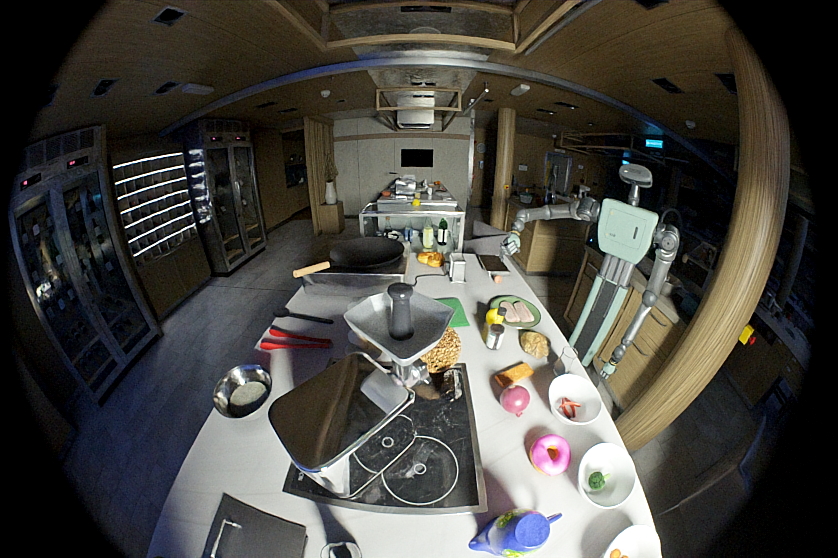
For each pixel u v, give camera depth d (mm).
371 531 255
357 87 2321
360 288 939
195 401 1166
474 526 259
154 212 1810
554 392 504
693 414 771
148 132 1446
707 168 1804
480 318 853
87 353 718
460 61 1523
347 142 5027
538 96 2180
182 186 2161
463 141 4938
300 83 1883
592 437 382
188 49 573
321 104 2910
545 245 2824
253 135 3875
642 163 5179
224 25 546
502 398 492
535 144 6170
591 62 988
